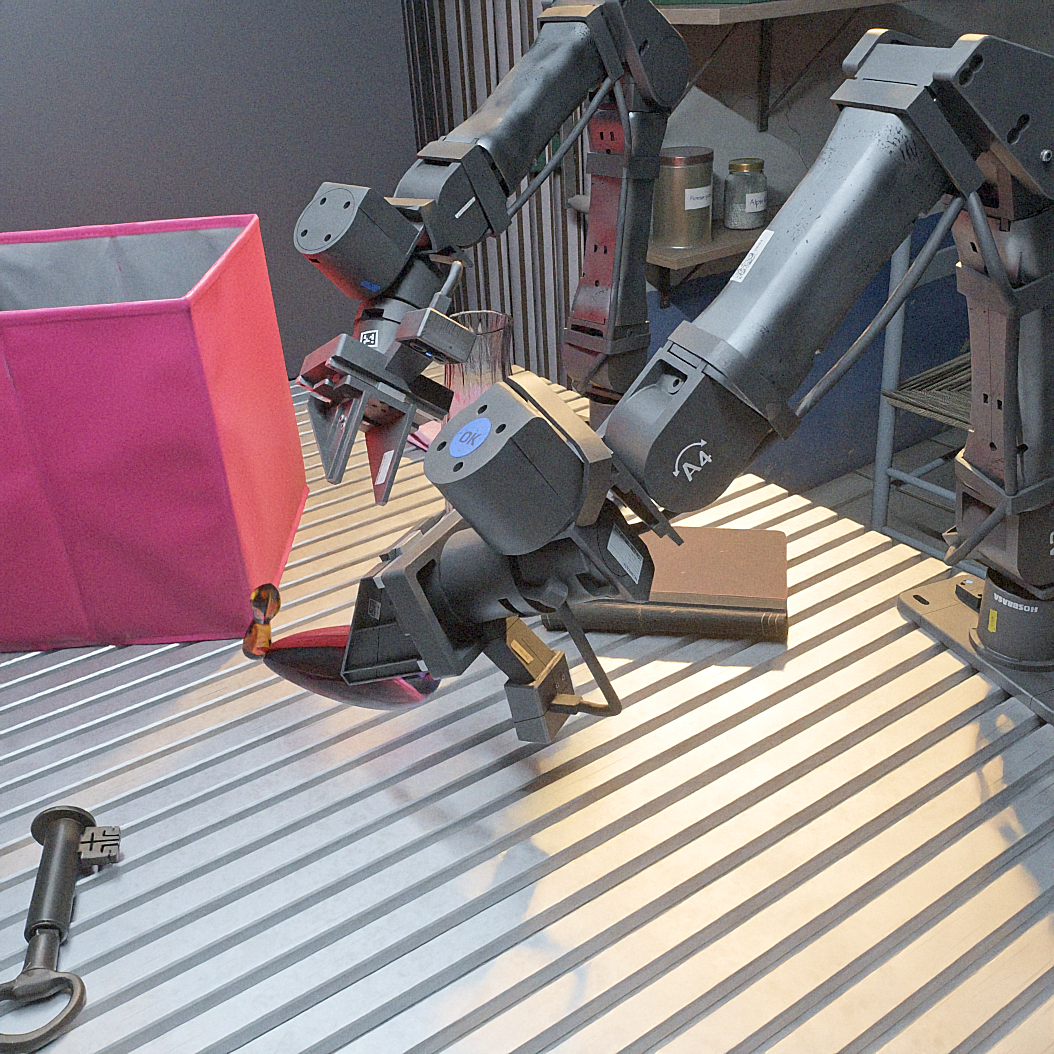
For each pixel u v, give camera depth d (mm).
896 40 554
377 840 646
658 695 753
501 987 548
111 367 739
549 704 630
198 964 585
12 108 1098
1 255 958
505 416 524
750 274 554
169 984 563
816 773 673
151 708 777
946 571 875
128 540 803
